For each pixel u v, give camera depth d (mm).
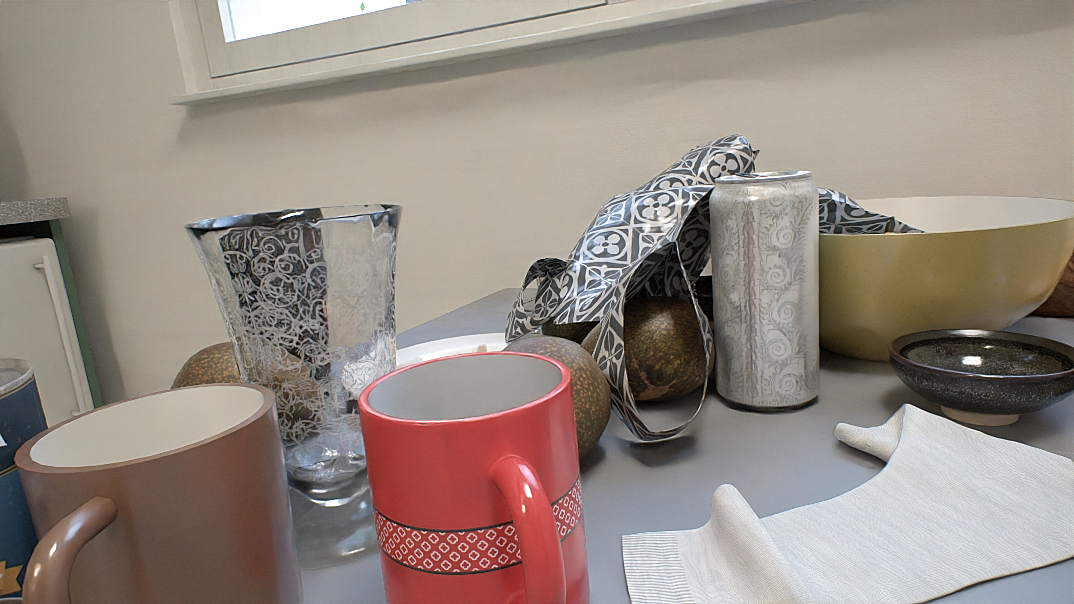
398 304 1099
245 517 242
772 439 402
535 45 860
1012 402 366
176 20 1186
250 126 1155
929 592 260
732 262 427
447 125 982
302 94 1089
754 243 416
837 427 382
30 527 249
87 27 1279
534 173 937
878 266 450
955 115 709
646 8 841
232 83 1178
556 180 925
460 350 598
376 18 1019
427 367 289
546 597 201
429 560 232
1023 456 337
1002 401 367
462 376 295
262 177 1170
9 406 244
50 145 1411
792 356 427
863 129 748
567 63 881
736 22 781
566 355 362
